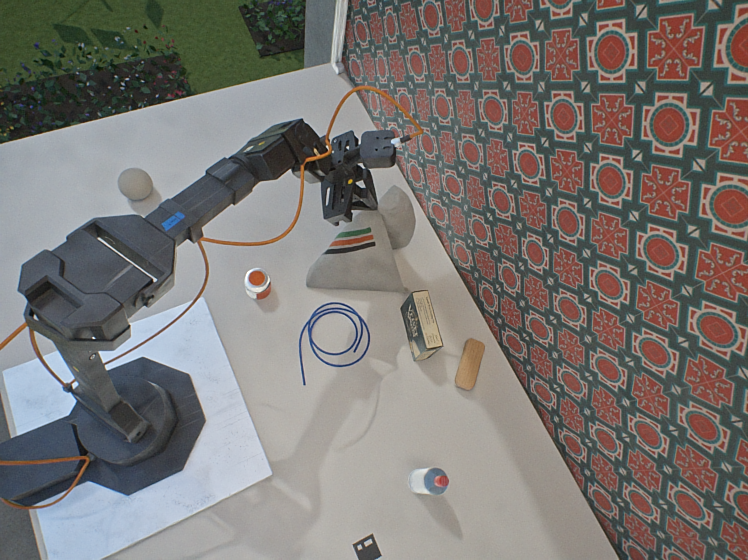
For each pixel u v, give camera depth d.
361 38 1.037
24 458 0.709
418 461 0.859
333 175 0.721
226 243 0.560
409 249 1.017
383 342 0.932
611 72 0.526
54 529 0.727
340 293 0.956
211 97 1.083
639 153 0.531
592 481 0.842
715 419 0.568
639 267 0.588
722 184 0.461
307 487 0.815
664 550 0.738
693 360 0.568
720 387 0.542
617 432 0.740
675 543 0.708
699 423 0.592
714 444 0.581
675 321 0.567
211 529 0.769
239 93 1.099
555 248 0.716
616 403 0.714
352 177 0.719
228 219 0.977
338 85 1.154
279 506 0.797
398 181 1.078
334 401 0.875
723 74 0.425
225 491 0.784
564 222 0.679
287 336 0.906
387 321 0.949
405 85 0.939
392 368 0.916
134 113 1.036
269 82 1.125
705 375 0.556
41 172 0.951
